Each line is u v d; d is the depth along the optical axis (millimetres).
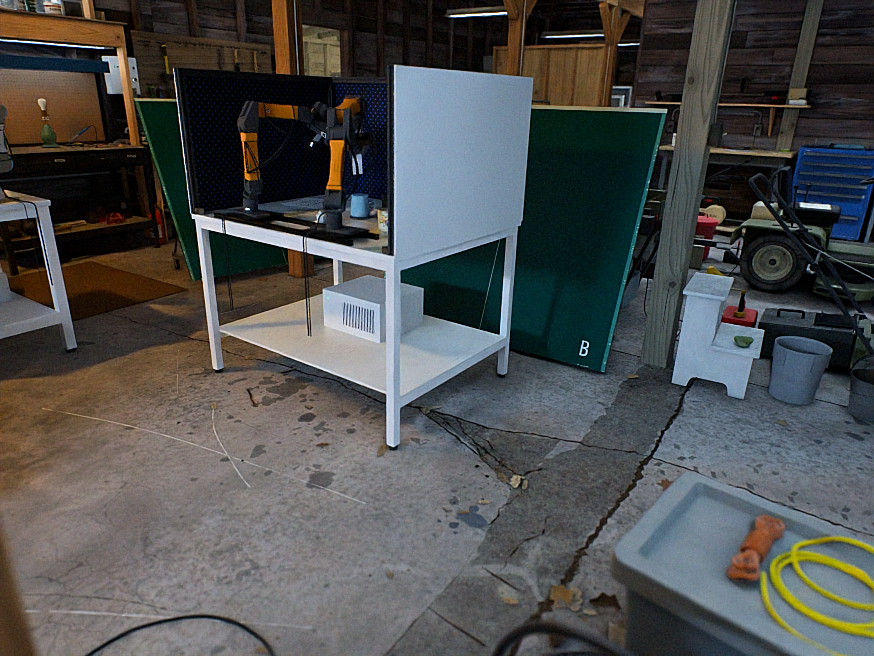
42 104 4784
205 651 1531
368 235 2377
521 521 2044
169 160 4365
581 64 9459
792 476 2324
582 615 1668
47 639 1553
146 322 3704
